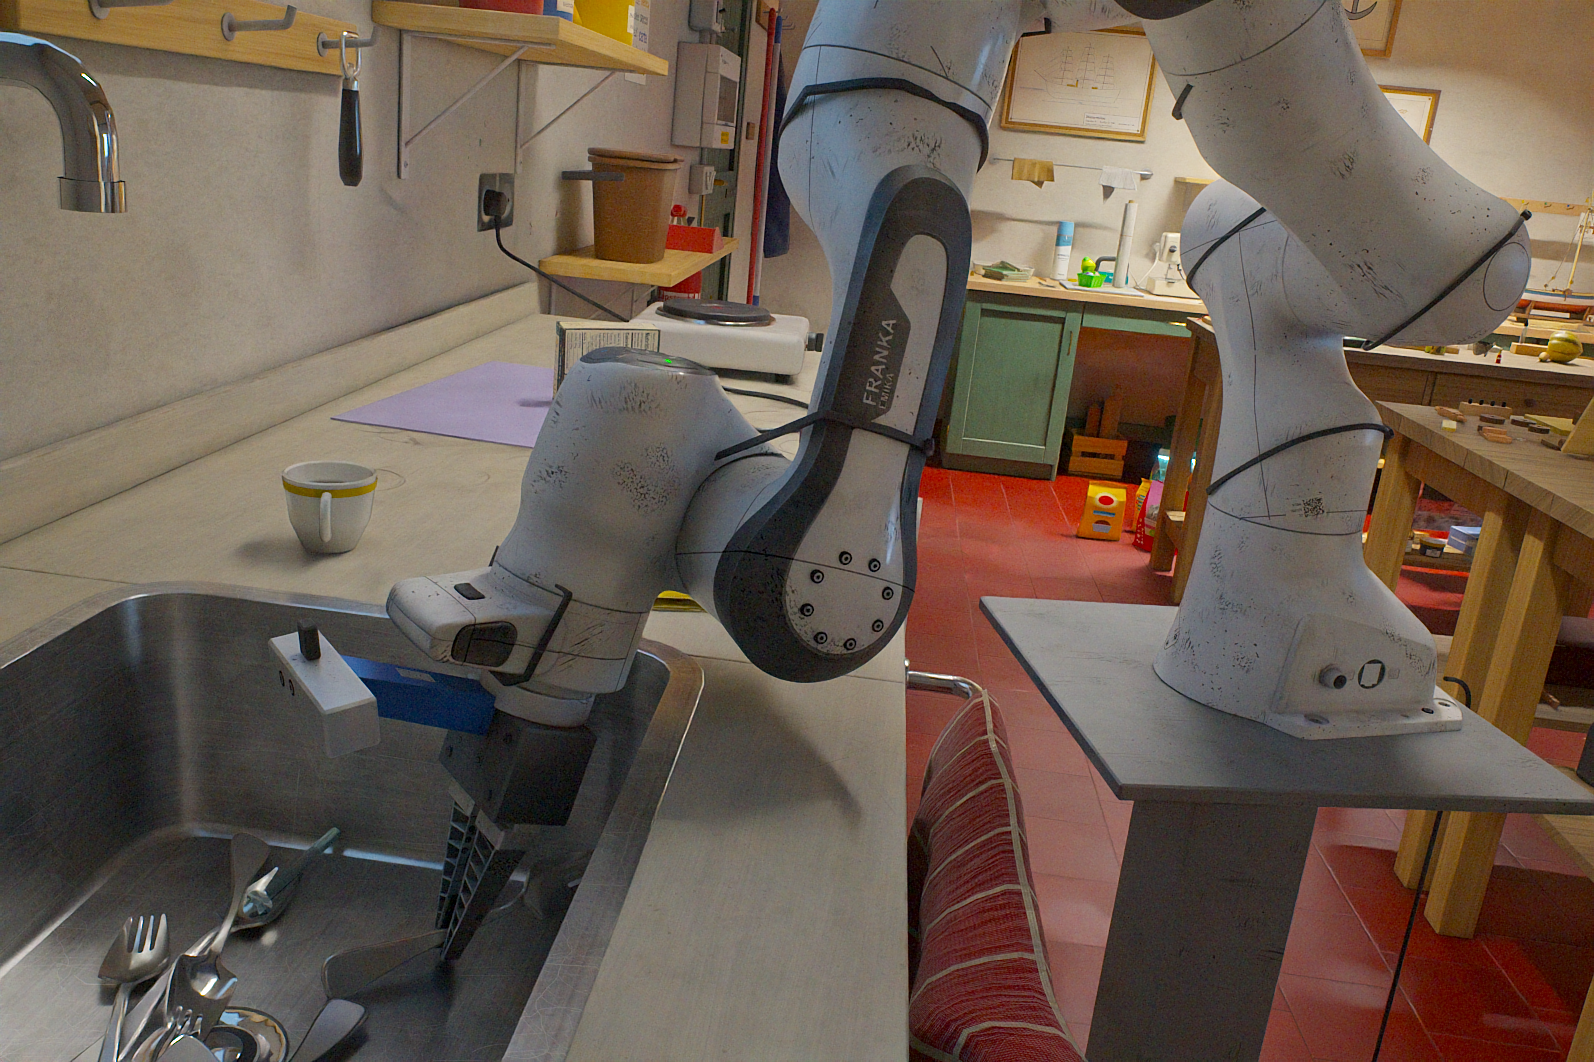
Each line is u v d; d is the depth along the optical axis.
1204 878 0.970
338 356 1.294
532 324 1.902
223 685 0.779
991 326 4.907
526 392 1.415
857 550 0.598
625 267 2.050
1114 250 5.250
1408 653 0.929
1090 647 1.027
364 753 0.779
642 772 0.604
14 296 0.822
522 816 0.657
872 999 0.460
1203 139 0.823
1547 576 1.987
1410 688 0.939
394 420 1.231
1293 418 0.882
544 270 2.046
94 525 0.869
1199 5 0.663
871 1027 0.446
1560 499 1.886
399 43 1.389
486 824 0.670
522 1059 0.412
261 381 1.137
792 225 5.358
